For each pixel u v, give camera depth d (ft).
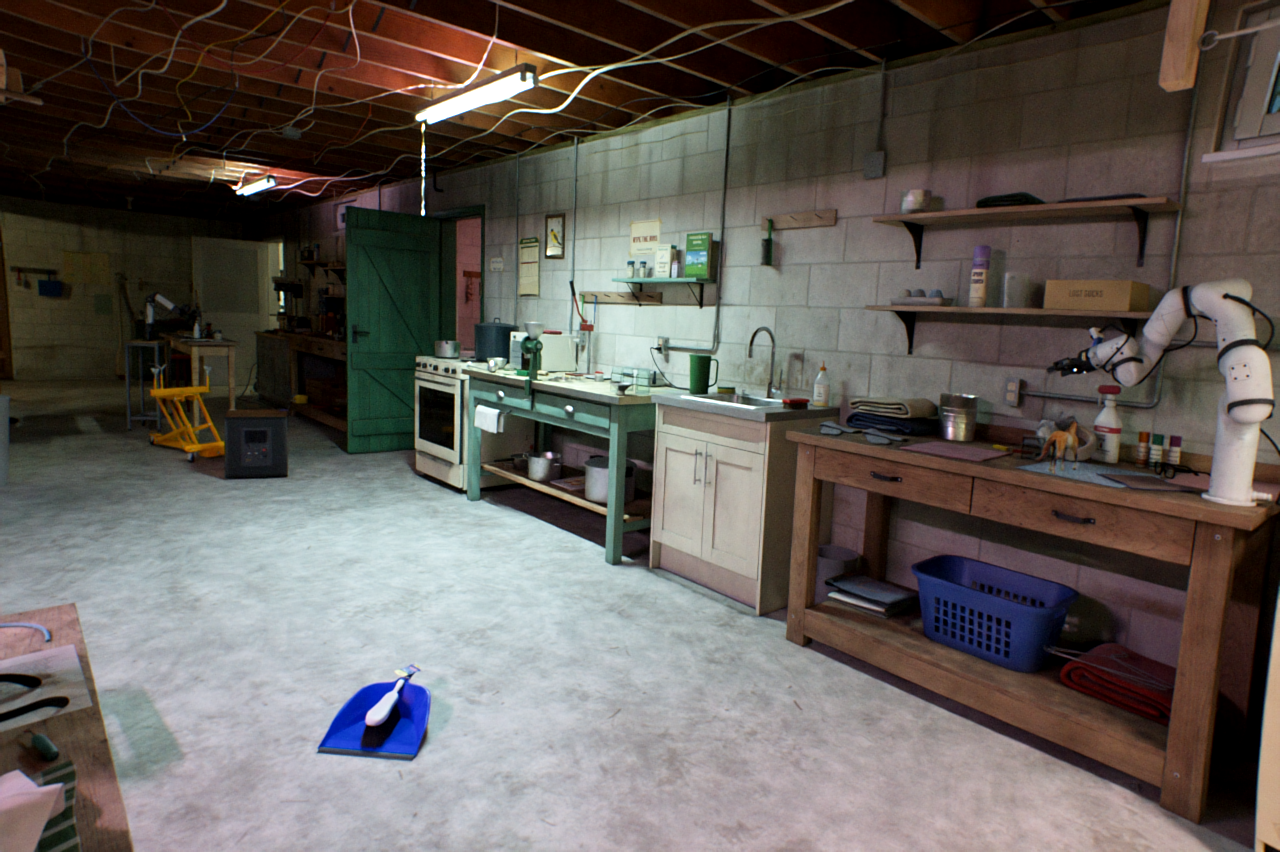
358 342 22.085
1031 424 10.190
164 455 20.842
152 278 38.644
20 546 12.992
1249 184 8.297
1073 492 7.704
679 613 11.548
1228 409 6.832
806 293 12.880
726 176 14.162
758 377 13.768
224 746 7.545
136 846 6.130
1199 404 8.718
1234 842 6.975
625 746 7.947
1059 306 9.194
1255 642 8.232
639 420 13.644
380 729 7.766
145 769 7.099
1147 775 7.403
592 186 17.305
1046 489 7.906
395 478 19.577
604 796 7.113
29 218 35.188
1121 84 9.170
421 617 10.958
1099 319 9.493
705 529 12.416
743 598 12.128
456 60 12.626
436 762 7.508
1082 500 7.764
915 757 8.028
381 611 11.107
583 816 6.815
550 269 18.775
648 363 16.102
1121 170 9.217
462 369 17.371
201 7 11.142
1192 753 7.112
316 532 14.716
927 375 11.289
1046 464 8.681
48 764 2.939
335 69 13.763
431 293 23.313
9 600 10.783
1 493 16.215
